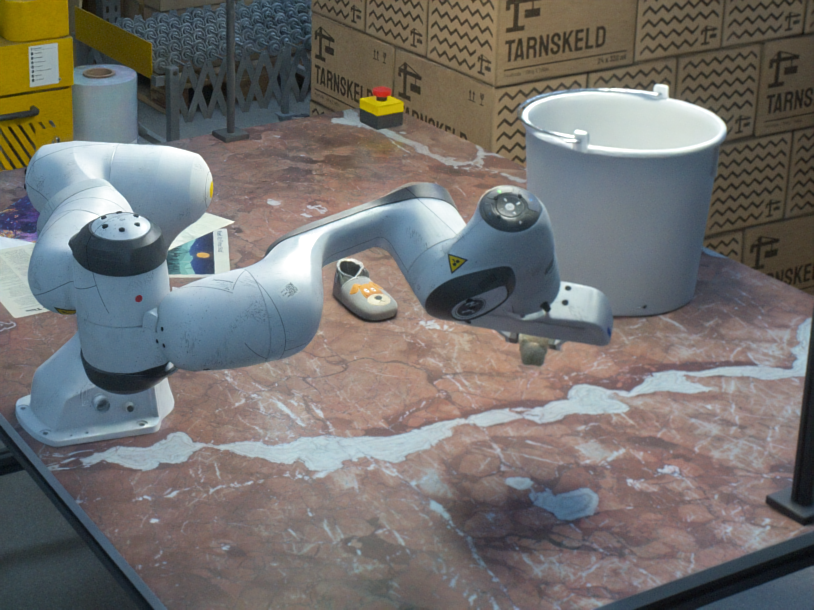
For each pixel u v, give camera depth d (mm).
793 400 2181
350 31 4020
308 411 2185
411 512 1935
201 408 2201
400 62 3827
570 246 2450
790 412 2149
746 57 3789
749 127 3855
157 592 1790
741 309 2465
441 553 1849
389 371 2294
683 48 3696
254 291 1742
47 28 4286
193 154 2089
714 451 2056
